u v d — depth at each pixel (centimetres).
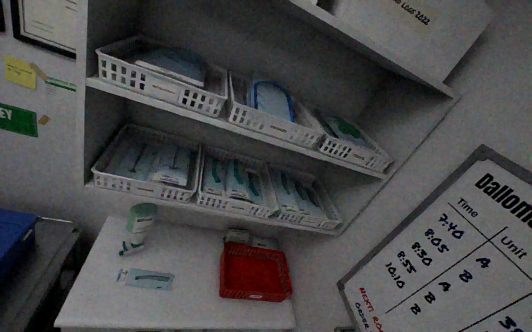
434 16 48.4
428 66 55.1
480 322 44.6
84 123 48.2
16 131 74.9
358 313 70.6
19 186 87.1
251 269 108.1
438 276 53.5
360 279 73.2
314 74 78.7
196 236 110.2
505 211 45.5
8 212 75.1
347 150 63.6
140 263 89.6
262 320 91.6
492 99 53.1
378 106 82.6
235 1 63.3
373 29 48.0
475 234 49.1
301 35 70.9
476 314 45.5
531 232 41.3
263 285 104.0
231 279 100.0
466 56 60.9
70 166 85.7
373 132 81.8
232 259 108.1
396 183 71.2
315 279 94.2
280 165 97.5
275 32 69.3
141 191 60.9
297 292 102.9
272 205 76.9
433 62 54.7
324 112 82.6
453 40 52.2
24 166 82.7
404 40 50.4
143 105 75.9
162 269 91.3
